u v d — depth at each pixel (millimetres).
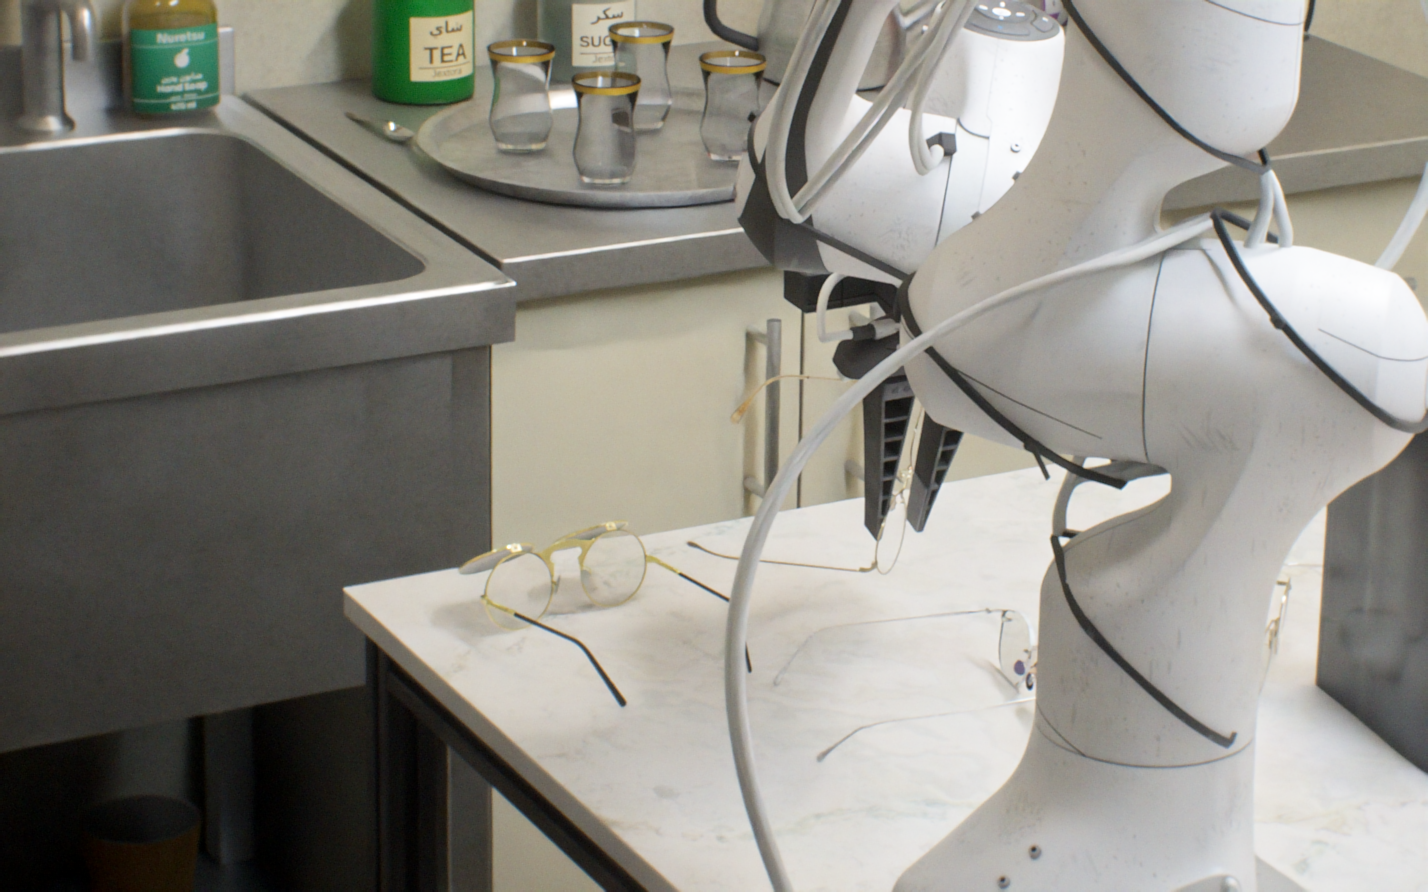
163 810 3405
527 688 2320
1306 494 1833
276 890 3482
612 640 2394
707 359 3084
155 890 3334
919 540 2569
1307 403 1804
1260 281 1819
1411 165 3355
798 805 2175
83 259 3253
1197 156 1801
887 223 2121
